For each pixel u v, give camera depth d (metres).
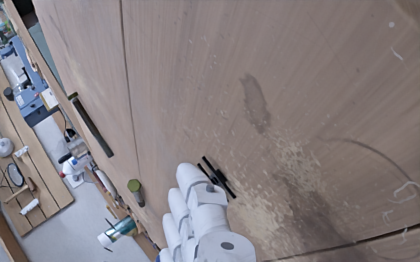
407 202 0.098
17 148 1.752
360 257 0.140
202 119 0.200
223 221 0.113
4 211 1.613
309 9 0.091
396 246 0.114
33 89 1.561
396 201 0.103
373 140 0.098
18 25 1.535
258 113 0.146
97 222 1.690
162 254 0.183
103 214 1.713
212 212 0.117
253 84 0.137
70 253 1.596
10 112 1.831
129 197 1.010
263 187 0.184
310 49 0.100
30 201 1.648
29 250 1.557
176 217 0.155
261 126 0.150
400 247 0.112
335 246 0.155
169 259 0.176
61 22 0.401
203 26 0.141
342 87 0.098
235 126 0.171
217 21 0.131
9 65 1.979
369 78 0.087
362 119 0.098
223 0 0.120
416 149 0.085
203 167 0.248
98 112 0.536
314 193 0.144
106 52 0.292
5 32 1.986
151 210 0.708
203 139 0.217
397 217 0.106
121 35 0.234
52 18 0.446
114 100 0.376
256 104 0.143
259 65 0.126
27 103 1.529
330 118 0.110
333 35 0.089
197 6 0.136
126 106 0.342
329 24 0.088
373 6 0.073
